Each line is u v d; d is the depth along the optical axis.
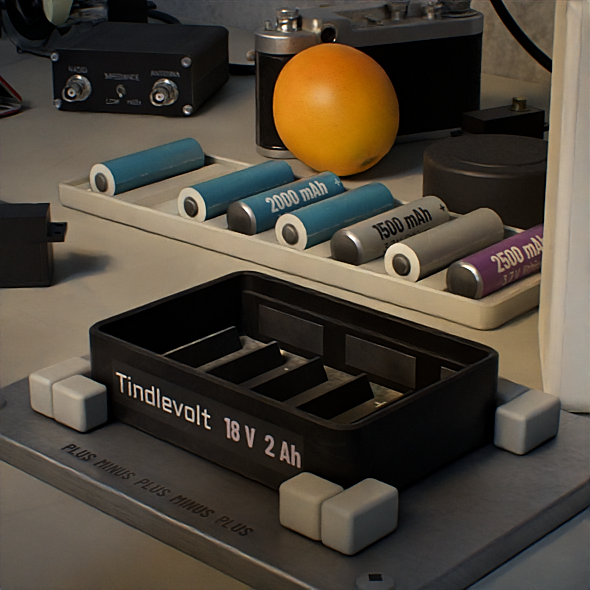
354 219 0.695
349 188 0.744
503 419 0.483
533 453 0.485
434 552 0.429
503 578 0.435
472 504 0.455
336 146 0.771
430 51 0.851
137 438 0.496
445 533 0.439
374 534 0.431
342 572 0.419
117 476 0.472
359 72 0.772
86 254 0.692
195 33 0.963
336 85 0.767
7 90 0.921
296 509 0.435
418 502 0.456
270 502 0.456
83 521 0.466
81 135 0.883
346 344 0.526
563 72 0.495
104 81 0.923
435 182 0.725
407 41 0.842
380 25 0.834
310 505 0.431
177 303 0.533
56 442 0.494
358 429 0.436
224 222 0.707
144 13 1.140
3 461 0.503
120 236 0.715
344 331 0.526
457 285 0.621
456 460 0.481
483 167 0.714
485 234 0.668
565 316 0.516
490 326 0.604
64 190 0.751
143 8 1.139
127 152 0.849
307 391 0.518
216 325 0.551
